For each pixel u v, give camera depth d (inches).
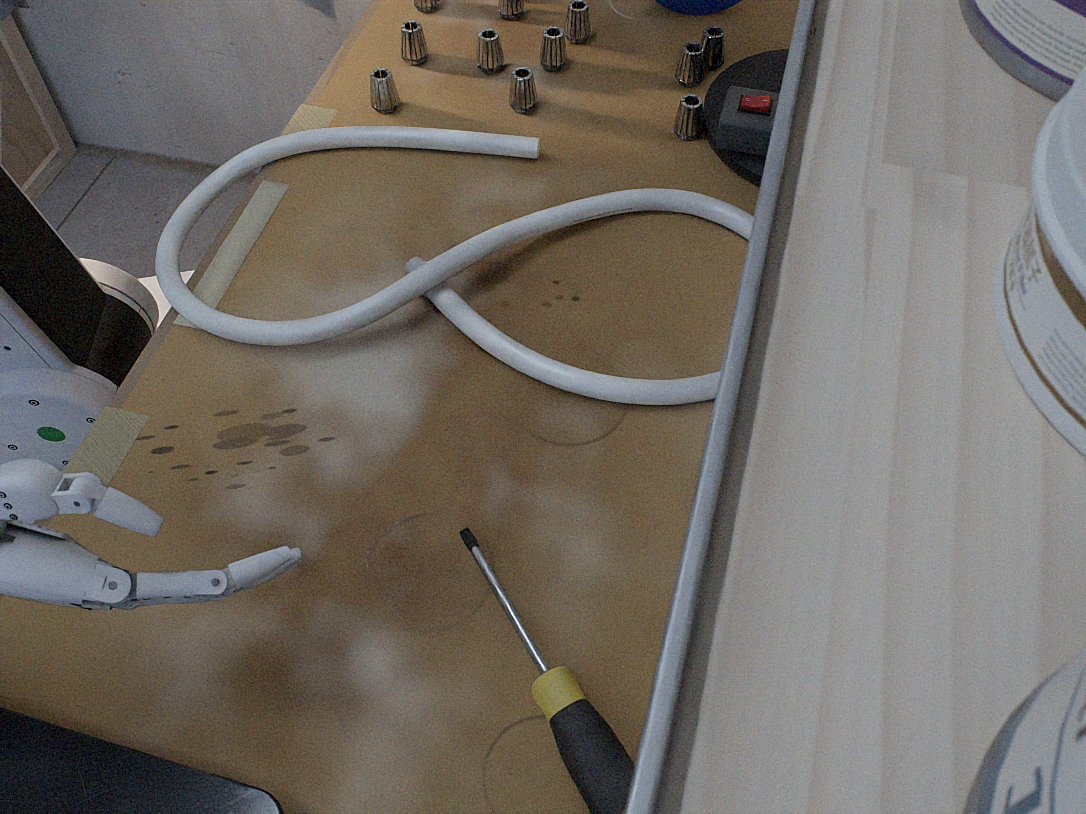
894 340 8.22
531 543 24.34
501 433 26.23
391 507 24.98
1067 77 9.77
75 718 21.92
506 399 26.88
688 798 6.12
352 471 25.60
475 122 33.66
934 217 9.06
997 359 8.09
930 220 9.04
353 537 24.49
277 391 27.14
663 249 30.07
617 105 34.09
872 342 8.21
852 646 6.68
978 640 6.69
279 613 23.34
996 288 8.39
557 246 30.20
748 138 30.59
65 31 74.52
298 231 30.73
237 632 23.07
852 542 7.14
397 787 20.99
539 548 24.26
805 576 6.99
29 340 39.97
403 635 22.98
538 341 28.04
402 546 24.33
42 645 22.93
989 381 7.96
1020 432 7.67
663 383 26.23
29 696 22.21
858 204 9.17
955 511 7.27
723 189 31.58
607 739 20.34
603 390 26.27
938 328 8.29
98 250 77.10
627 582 23.70
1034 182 7.32
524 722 21.77
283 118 75.80
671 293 29.03
